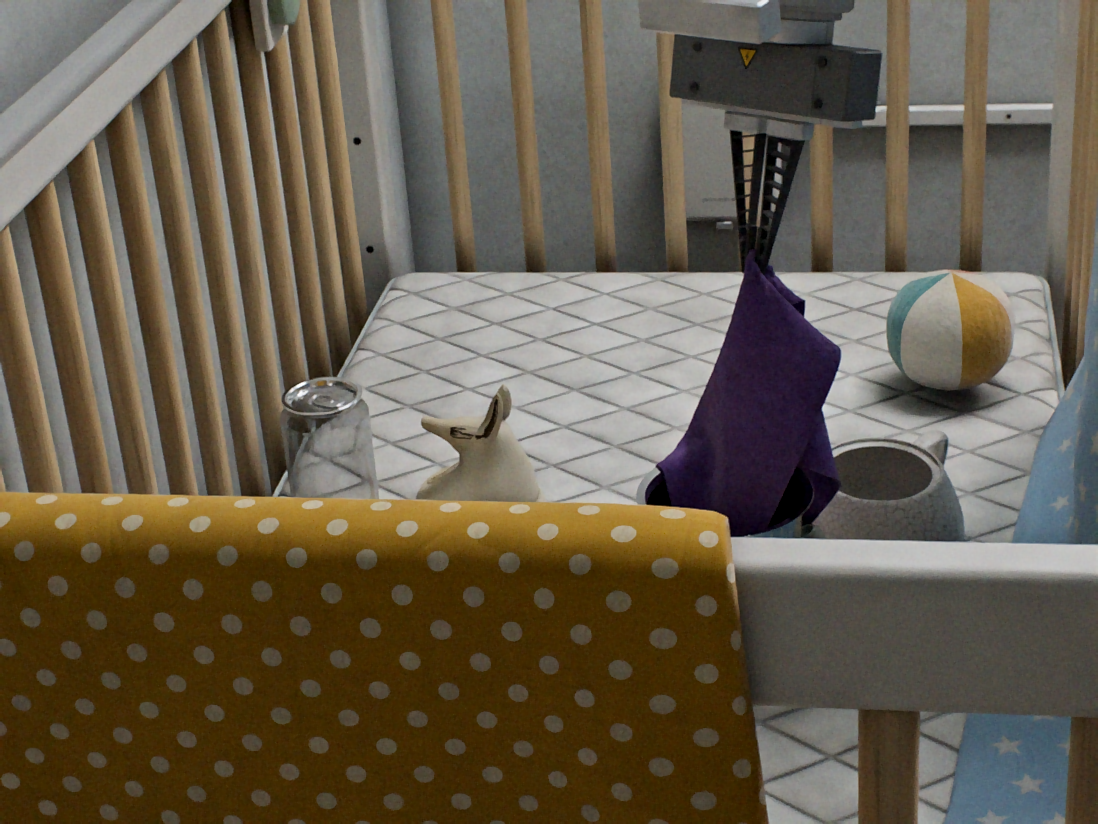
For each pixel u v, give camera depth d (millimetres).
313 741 745
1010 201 2386
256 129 1748
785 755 1348
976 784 1304
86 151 1365
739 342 1347
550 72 2400
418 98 2441
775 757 1347
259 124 1746
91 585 728
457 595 706
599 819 740
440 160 2474
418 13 2391
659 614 696
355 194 2106
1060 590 681
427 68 2421
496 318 1993
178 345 1711
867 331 1910
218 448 1640
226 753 754
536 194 2091
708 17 1231
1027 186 2374
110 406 1564
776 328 1340
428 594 708
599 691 714
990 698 704
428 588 707
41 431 1296
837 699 715
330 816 760
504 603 704
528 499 1434
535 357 1910
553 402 1825
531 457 1737
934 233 2419
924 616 693
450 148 2078
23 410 1286
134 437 1465
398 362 1921
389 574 709
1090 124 1718
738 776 721
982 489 1637
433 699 729
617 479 1693
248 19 1705
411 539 712
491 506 724
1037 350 1853
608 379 1858
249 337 1761
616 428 1773
